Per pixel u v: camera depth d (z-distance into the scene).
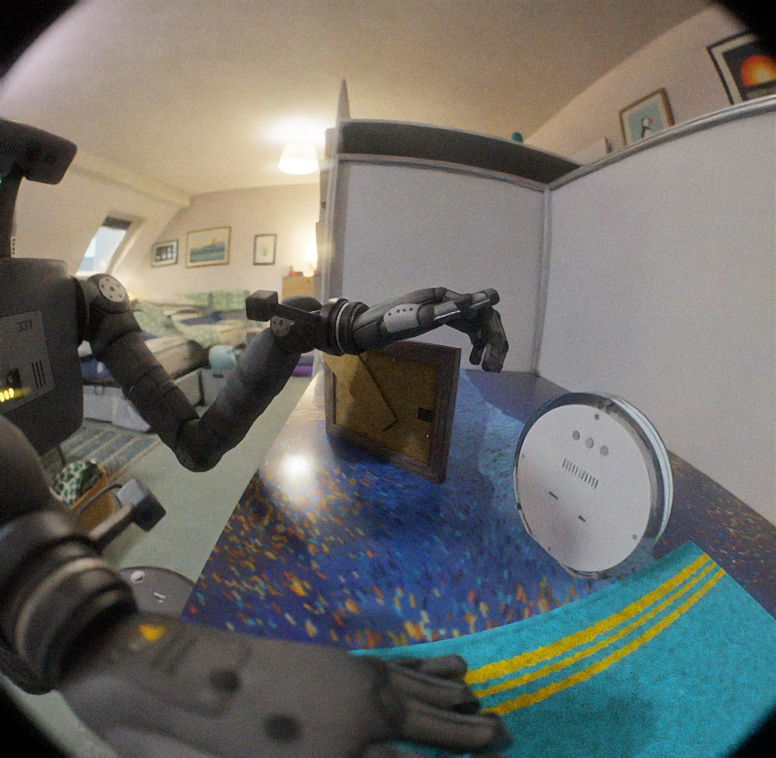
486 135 0.970
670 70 0.400
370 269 0.921
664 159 0.365
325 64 1.071
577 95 1.066
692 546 0.208
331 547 0.263
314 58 1.001
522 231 0.917
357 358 0.422
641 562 0.216
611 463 0.194
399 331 0.272
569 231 0.798
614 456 0.192
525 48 0.799
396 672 0.074
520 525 0.301
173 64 0.694
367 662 0.073
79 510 0.084
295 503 0.322
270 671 0.054
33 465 0.058
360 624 0.183
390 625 0.184
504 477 0.399
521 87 1.162
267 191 3.160
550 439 0.260
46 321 0.216
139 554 0.809
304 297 0.333
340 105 0.889
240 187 3.063
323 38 0.834
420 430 0.386
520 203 0.886
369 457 0.440
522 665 0.139
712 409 0.353
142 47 0.437
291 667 0.058
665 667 0.094
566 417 0.241
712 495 0.291
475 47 0.881
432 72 1.162
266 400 0.379
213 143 1.816
